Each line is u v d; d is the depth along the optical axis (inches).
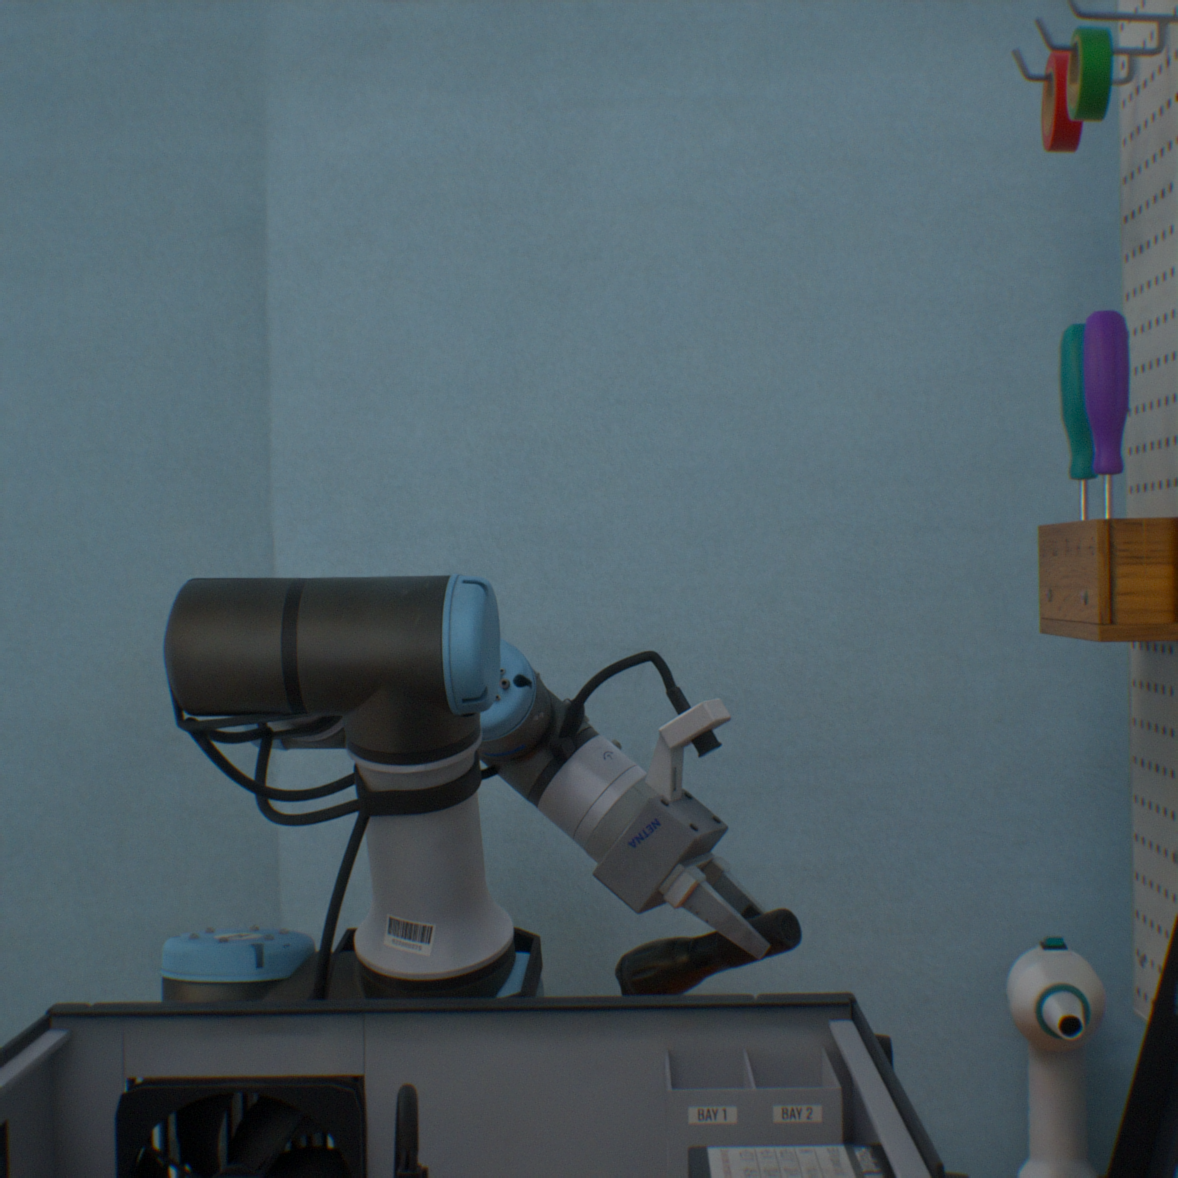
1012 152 75.73
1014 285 75.74
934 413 75.79
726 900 70.06
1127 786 75.73
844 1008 54.40
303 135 76.05
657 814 68.34
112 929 76.21
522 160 75.95
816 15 75.81
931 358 75.78
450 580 58.91
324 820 60.72
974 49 75.74
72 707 76.21
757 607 75.88
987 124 75.74
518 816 76.01
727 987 75.93
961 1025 75.83
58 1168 54.67
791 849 75.89
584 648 75.97
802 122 75.82
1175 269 66.03
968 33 75.74
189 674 58.90
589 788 69.13
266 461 76.10
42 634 76.22
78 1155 54.67
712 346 75.88
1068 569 66.44
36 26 76.17
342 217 76.04
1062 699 75.75
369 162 76.02
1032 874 75.78
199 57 76.09
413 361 76.02
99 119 76.14
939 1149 75.85
